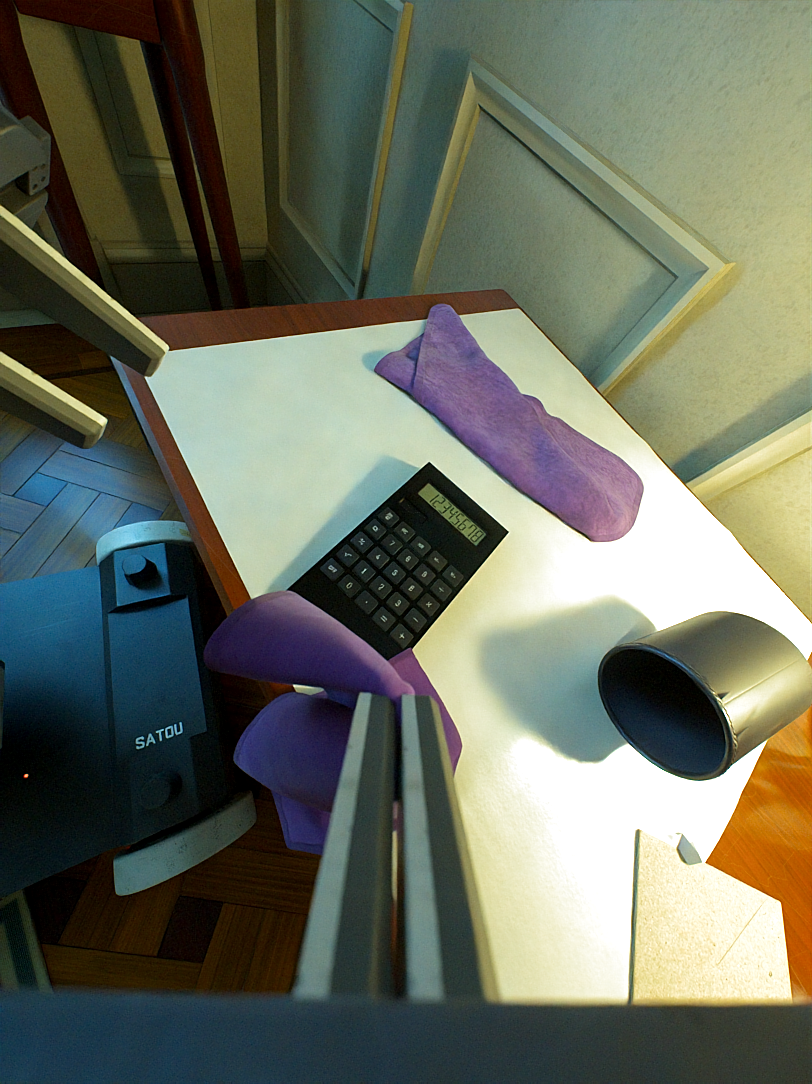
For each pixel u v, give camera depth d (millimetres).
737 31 300
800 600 414
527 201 489
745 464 399
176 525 713
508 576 284
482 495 315
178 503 239
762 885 232
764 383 371
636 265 419
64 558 787
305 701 134
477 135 508
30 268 119
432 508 266
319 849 183
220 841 524
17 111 455
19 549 770
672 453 464
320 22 655
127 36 468
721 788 254
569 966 183
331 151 765
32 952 533
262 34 799
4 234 111
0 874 458
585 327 491
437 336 399
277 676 98
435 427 336
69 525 819
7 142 108
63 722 542
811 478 369
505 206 515
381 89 606
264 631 106
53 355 1003
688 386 424
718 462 418
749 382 380
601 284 456
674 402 441
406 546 250
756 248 339
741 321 367
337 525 260
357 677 89
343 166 753
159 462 248
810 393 347
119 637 594
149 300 1118
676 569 344
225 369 296
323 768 107
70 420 121
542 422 377
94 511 849
